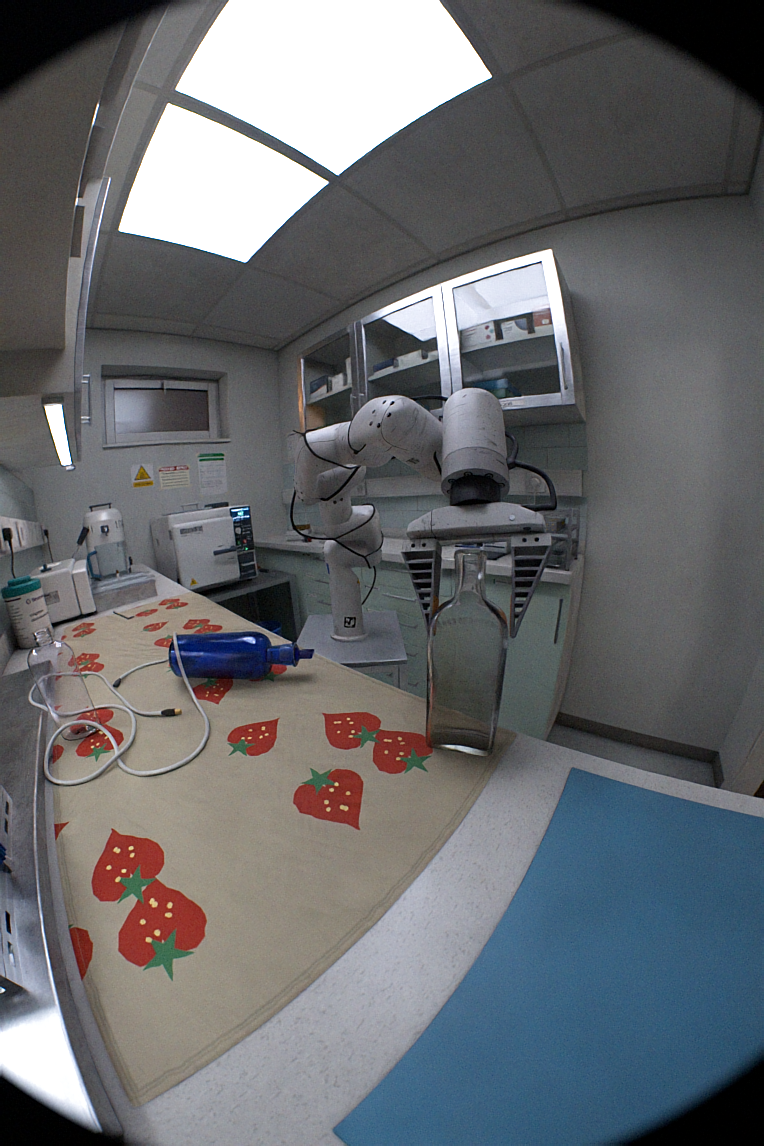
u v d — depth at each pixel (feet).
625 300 2.608
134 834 0.649
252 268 3.772
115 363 4.575
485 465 0.992
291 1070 0.186
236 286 4.185
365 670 2.874
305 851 0.678
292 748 1.085
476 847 0.661
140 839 0.638
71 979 0.228
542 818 0.707
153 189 1.731
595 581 4.005
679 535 3.083
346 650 3.078
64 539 4.587
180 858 0.608
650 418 2.965
